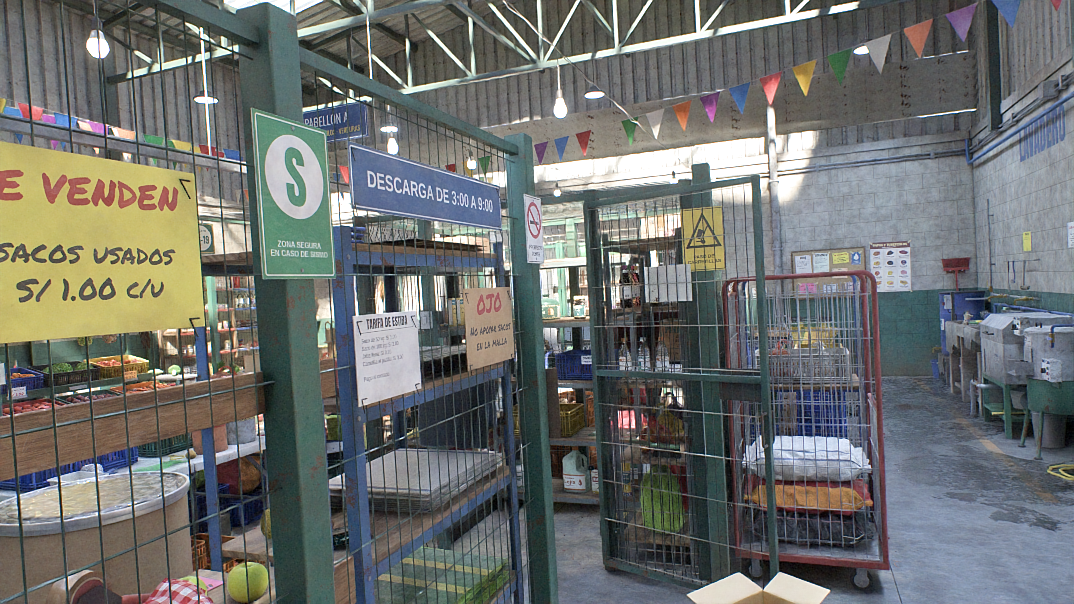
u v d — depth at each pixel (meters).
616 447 3.560
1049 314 5.918
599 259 3.496
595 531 4.126
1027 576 3.208
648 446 3.645
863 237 9.525
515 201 2.379
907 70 9.270
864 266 9.527
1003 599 3.001
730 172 10.148
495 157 11.617
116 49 9.618
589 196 3.479
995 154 7.968
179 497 2.259
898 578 3.264
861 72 9.526
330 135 7.954
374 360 1.526
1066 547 3.506
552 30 11.181
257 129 1.180
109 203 0.954
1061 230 6.079
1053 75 6.094
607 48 10.877
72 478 3.023
